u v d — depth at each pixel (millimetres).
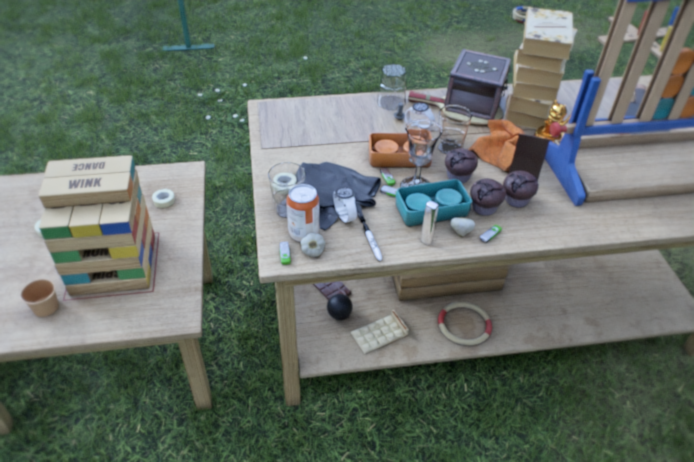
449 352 1618
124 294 1403
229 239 2137
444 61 3090
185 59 3054
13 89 2820
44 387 1700
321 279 1303
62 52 3081
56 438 1581
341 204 1351
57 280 1430
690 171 1474
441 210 1308
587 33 3348
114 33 3241
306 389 1711
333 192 1358
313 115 1624
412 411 1668
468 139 1563
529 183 1330
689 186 1404
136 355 1774
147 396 1686
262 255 1252
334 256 1254
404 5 3566
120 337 1317
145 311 1369
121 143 2533
